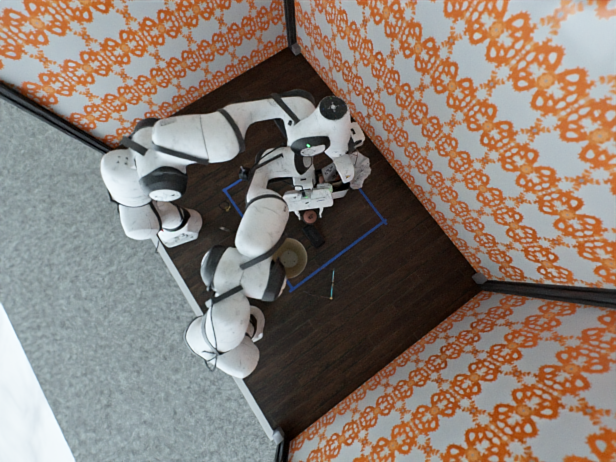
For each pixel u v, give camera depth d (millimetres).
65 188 2124
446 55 639
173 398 1843
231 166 1189
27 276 1994
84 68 863
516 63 520
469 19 546
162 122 492
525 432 499
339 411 958
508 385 612
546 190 624
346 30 905
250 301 1080
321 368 1034
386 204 1159
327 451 805
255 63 1276
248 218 536
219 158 554
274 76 1276
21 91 814
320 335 1056
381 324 1065
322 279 1097
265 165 726
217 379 1867
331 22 950
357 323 1066
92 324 1932
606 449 404
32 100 849
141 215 760
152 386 1857
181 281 1096
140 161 541
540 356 628
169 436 1799
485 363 718
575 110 483
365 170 1163
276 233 548
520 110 566
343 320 1067
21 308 1950
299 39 1234
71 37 775
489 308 941
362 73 971
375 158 1199
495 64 555
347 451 751
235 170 1185
